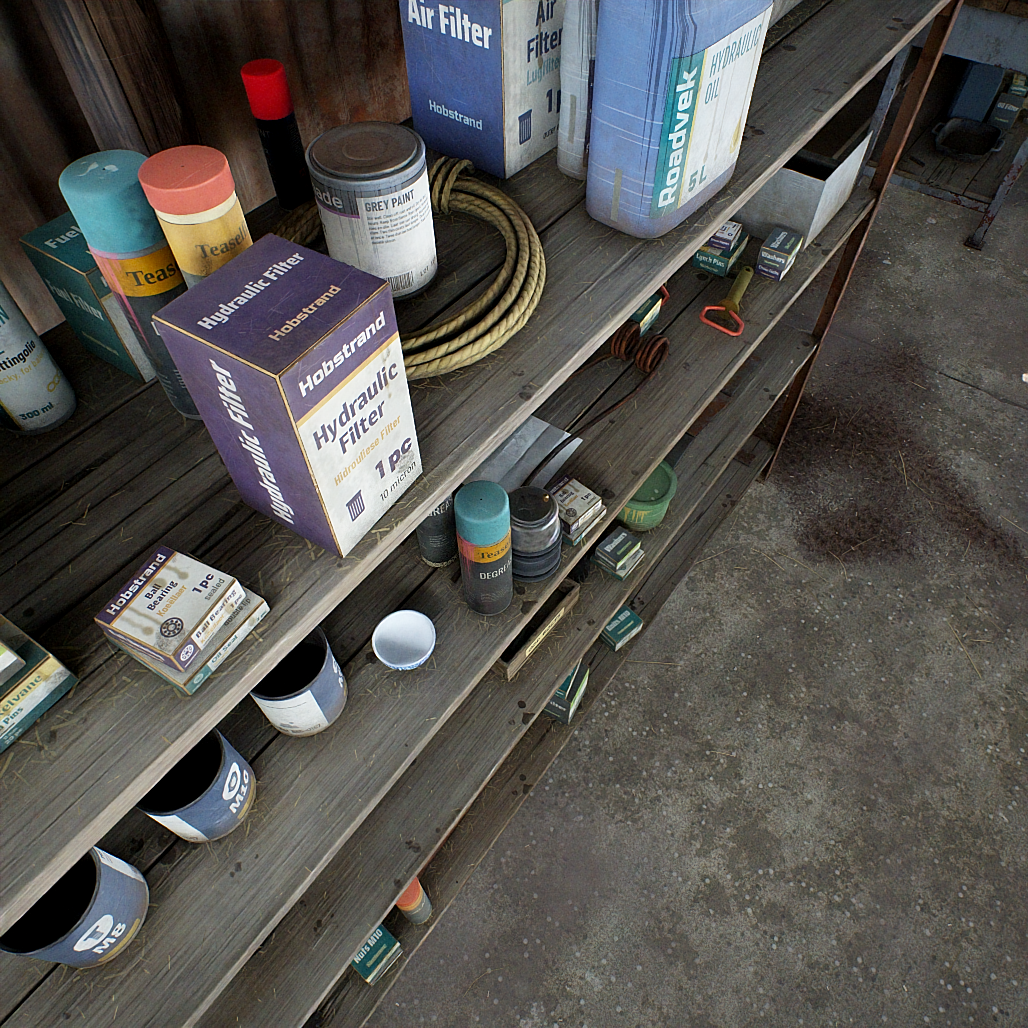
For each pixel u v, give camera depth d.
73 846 0.458
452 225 0.848
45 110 0.909
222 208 0.493
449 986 1.565
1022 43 2.589
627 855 1.714
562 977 1.573
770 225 1.478
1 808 0.470
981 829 1.743
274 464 0.517
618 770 1.830
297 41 1.151
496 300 0.743
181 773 0.873
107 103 0.856
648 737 1.878
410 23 0.840
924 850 1.717
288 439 0.475
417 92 0.900
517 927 1.629
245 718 0.919
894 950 1.598
